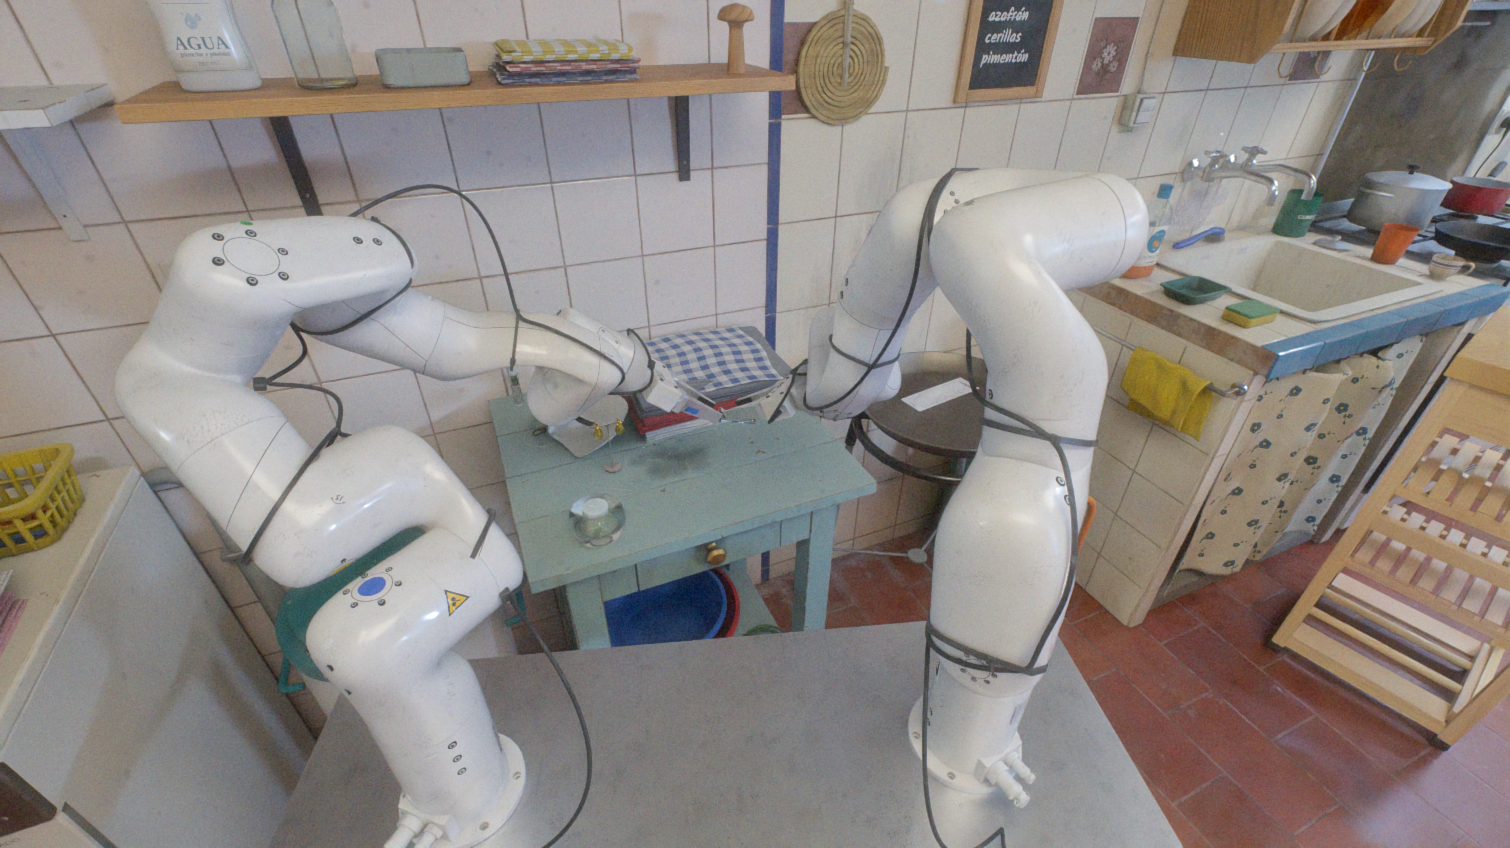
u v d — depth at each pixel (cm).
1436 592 200.6
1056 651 87.0
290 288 53.6
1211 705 168.4
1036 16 139.2
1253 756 157.5
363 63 99.1
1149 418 166.3
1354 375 163.9
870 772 73.5
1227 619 191.2
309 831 67.9
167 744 98.2
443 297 121.0
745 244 140.1
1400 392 188.3
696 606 161.4
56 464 93.2
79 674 84.0
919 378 155.5
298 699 154.1
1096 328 168.0
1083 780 73.0
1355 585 190.3
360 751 74.9
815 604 131.5
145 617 100.4
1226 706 168.3
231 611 136.0
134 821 87.4
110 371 106.3
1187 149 179.0
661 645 87.1
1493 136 238.3
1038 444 49.6
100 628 89.9
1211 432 152.5
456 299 122.1
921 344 176.4
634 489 111.1
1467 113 224.1
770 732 77.2
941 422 140.1
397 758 59.5
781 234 142.4
